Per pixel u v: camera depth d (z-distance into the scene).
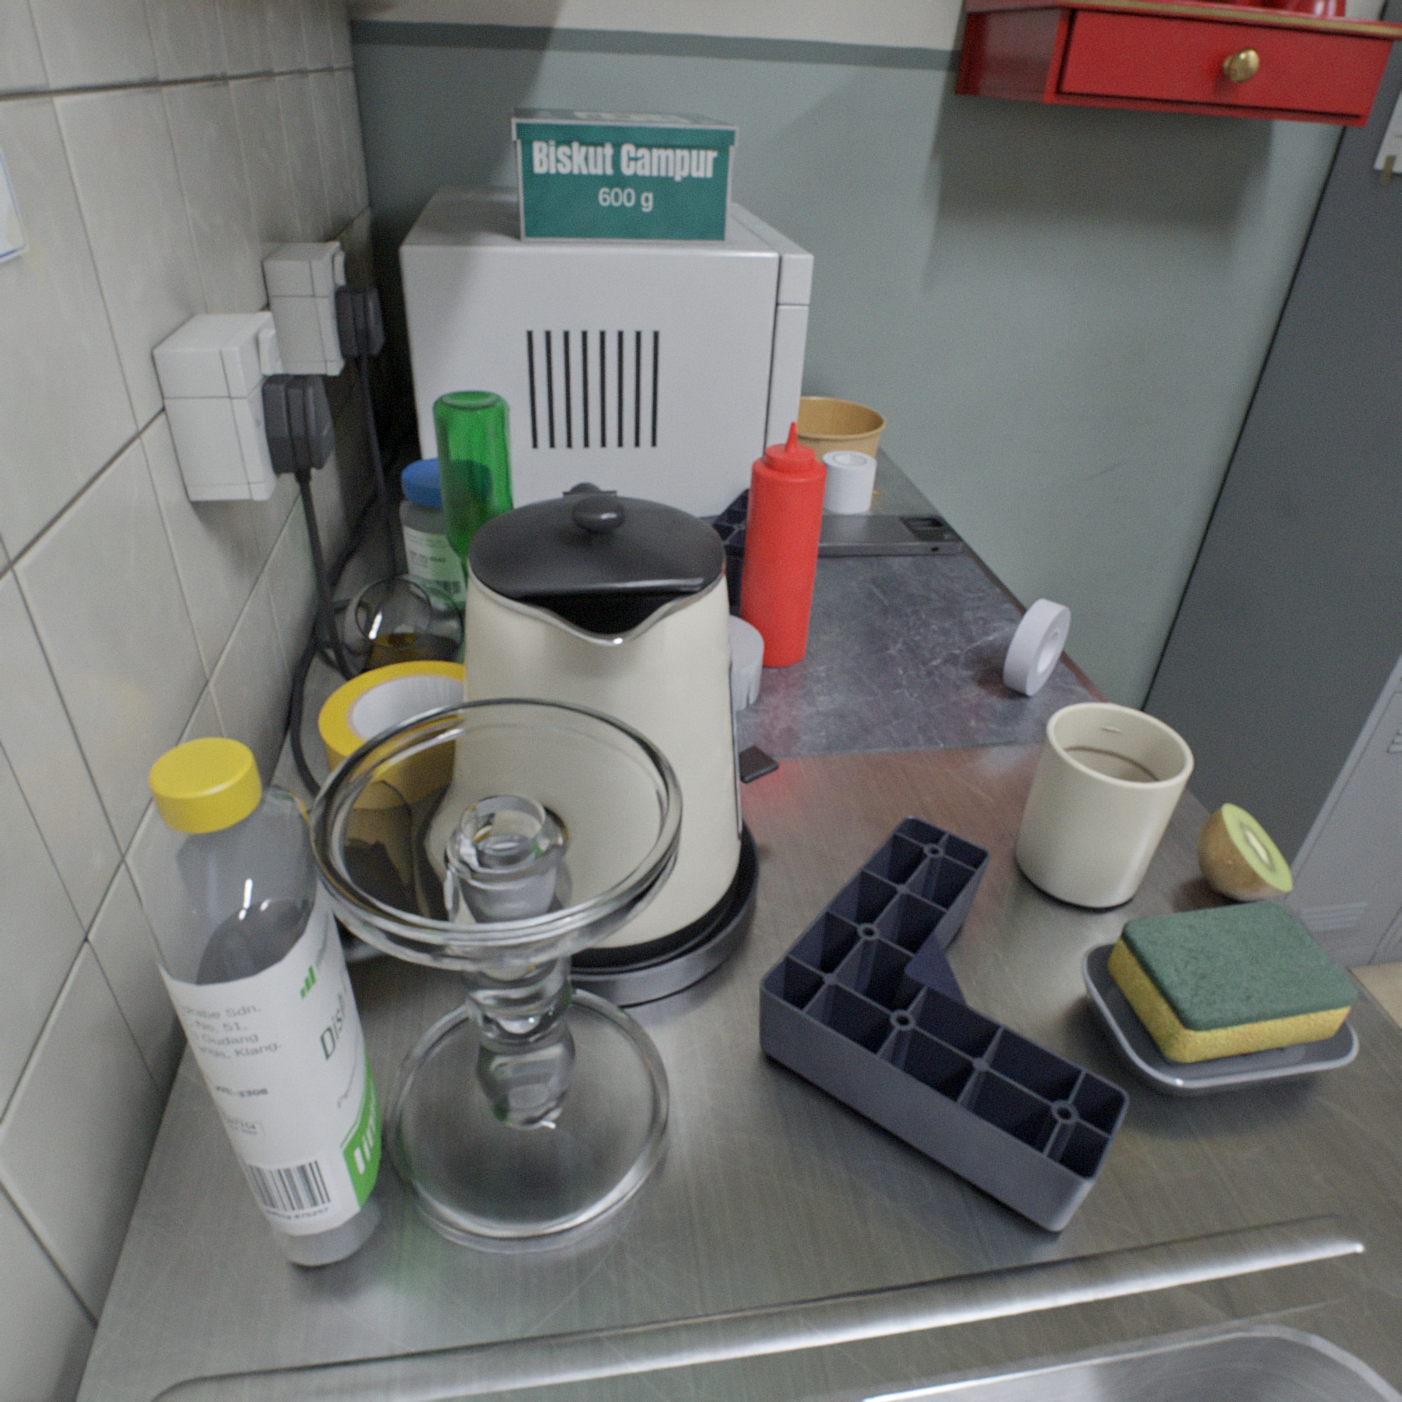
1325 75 1.061
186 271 0.551
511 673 0.422
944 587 0.901
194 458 0.528
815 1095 0.455
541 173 0.797
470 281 0.812
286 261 0.709
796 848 0.598
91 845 0.407
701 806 0.471
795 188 1.281
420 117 1.171
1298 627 1.474
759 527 0.710
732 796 0.502
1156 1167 0.430
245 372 0.511
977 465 1.549
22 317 0.369
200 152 0.580
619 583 0.412
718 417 0.910
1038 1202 0.394
